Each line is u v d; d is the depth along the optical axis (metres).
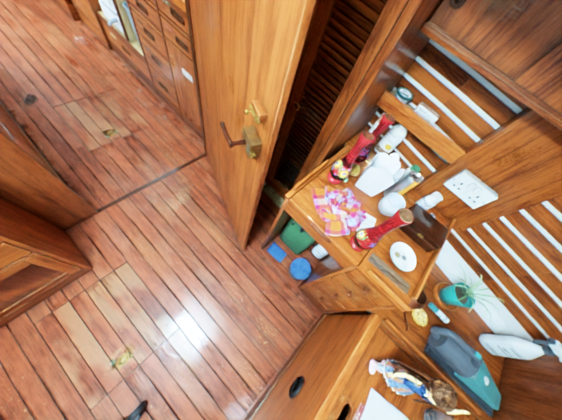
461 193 0.837
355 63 0.633
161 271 1.270
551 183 0.669
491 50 0.545
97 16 1.745
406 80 0.886
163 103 1.833
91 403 0.971
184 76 1.367
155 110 1.781
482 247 0.921
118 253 1.258
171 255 1.322
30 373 0.967
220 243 1.426
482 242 0.918
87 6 1.759
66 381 0.982
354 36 0.596
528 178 0.699
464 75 0.744
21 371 0.963
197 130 1.721
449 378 0.861
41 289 1.018
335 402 0.718
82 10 1.871
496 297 0.883
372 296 0.830
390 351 0.853
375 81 0.652
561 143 0.608
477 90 0.734
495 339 0.907
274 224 1.078
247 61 0.513
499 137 0.691
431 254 0.851
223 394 1.093
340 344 0.927
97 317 1.109
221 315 1.244
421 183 0.961
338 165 0.811
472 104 0.763
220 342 1.186
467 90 0.755
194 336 1.170
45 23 1.914
